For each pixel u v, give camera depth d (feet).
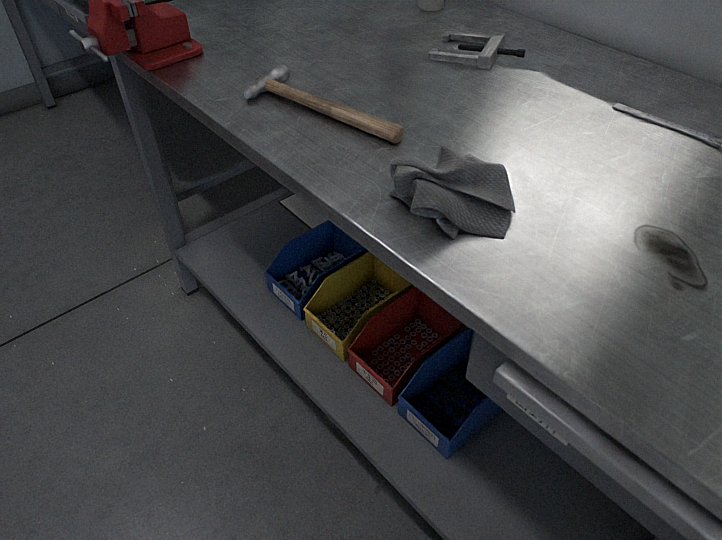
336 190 2.811
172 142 8.227
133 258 6.542
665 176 2.868
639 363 2.075
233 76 3.657
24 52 8.300
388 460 4.097
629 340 2.149
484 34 4.069
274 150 3.062
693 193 2.769
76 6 5.273
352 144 3.096
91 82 9.404
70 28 8.788
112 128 8.507
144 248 6.658
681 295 2.305
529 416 2.405
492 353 2.397
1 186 7.525
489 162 2.966
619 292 2.320
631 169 2.912
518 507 3.853
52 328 5.829
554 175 2.882
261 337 4.889
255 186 7.476
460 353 4.553
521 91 3.487
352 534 4.378
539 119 3.258
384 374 4.583
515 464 4.067
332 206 2.726
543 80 3.583
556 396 2.149
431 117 3.284
